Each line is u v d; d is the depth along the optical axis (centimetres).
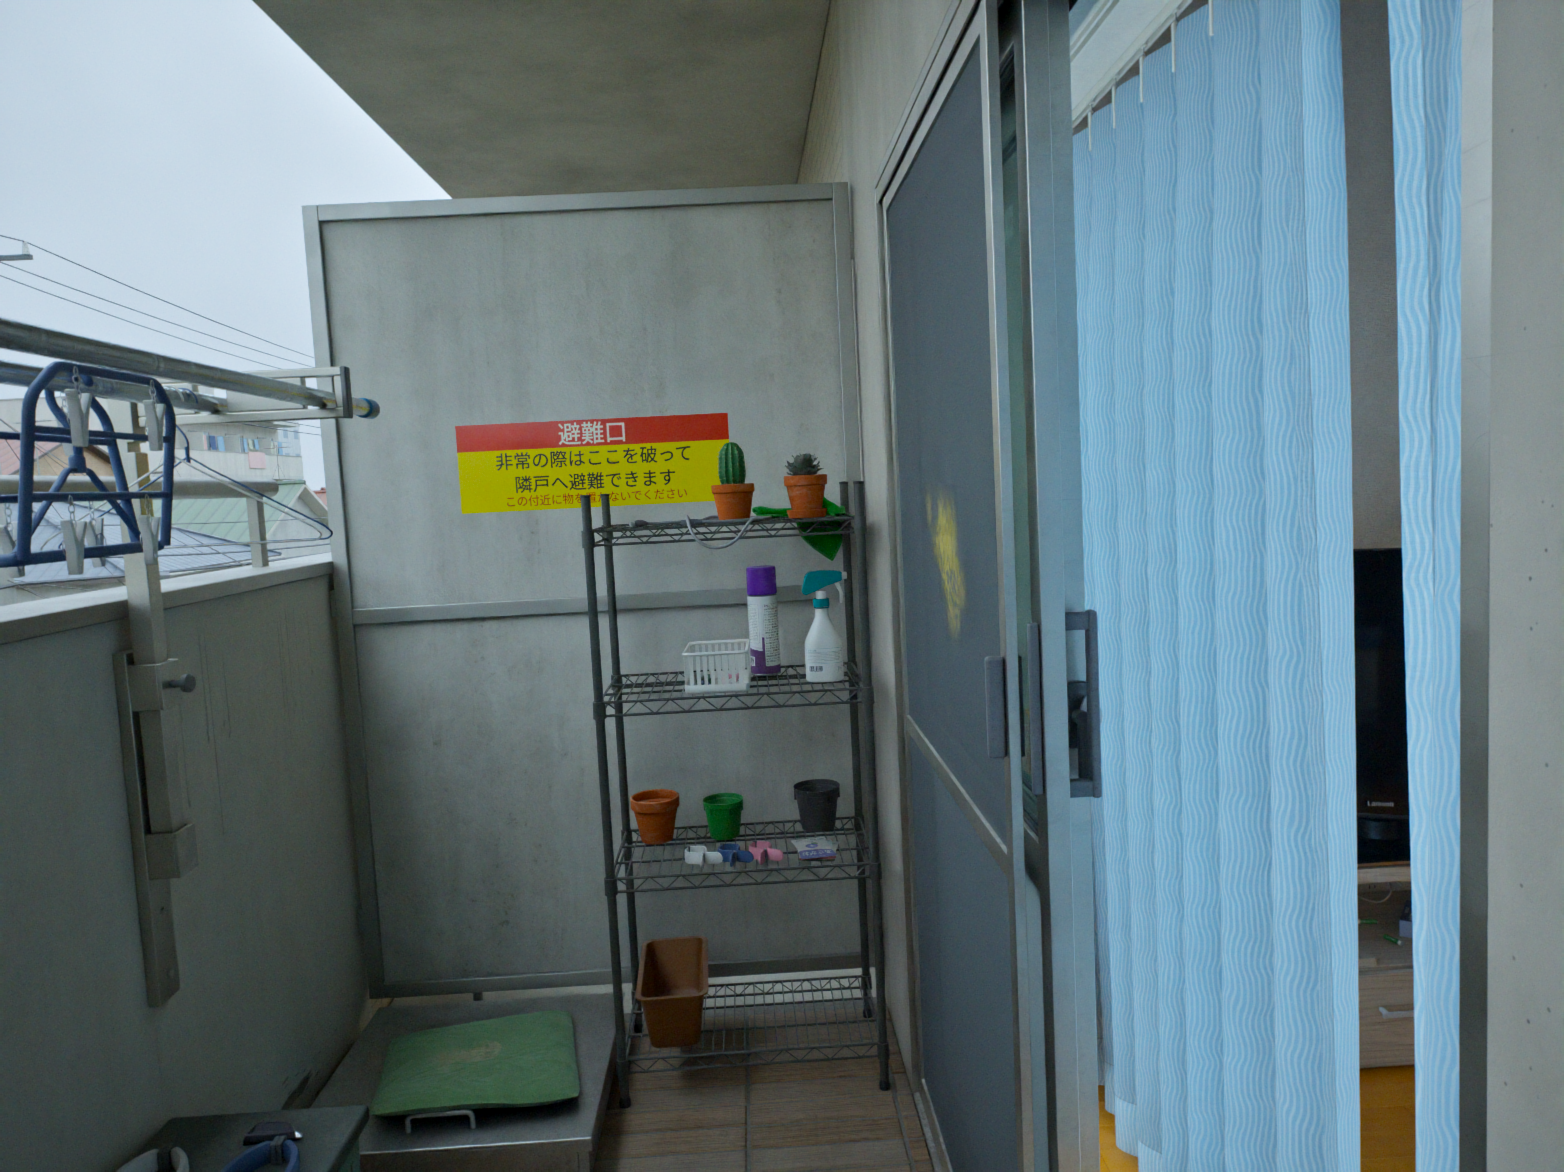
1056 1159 128.0
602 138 368.1
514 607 248.7
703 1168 200.1
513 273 244.0
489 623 250.3
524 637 250.8
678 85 323.2
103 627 160.1
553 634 251.0
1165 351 154.2
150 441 134.7
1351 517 116.9
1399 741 227.2
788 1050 221.9
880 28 188.0
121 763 162.8
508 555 249.2
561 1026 231.5
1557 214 37.1
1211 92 137.8
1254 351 130.4
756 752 254.9
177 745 178.8
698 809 255.6
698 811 255.6
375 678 250.5
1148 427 157.4
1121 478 170.6
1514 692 40.4
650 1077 232.0
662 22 279.0
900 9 166.6
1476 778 42.8
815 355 247.7
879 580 230.9
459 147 369.9
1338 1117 119.1
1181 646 148.5
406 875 254.6
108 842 158.5
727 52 300.5
